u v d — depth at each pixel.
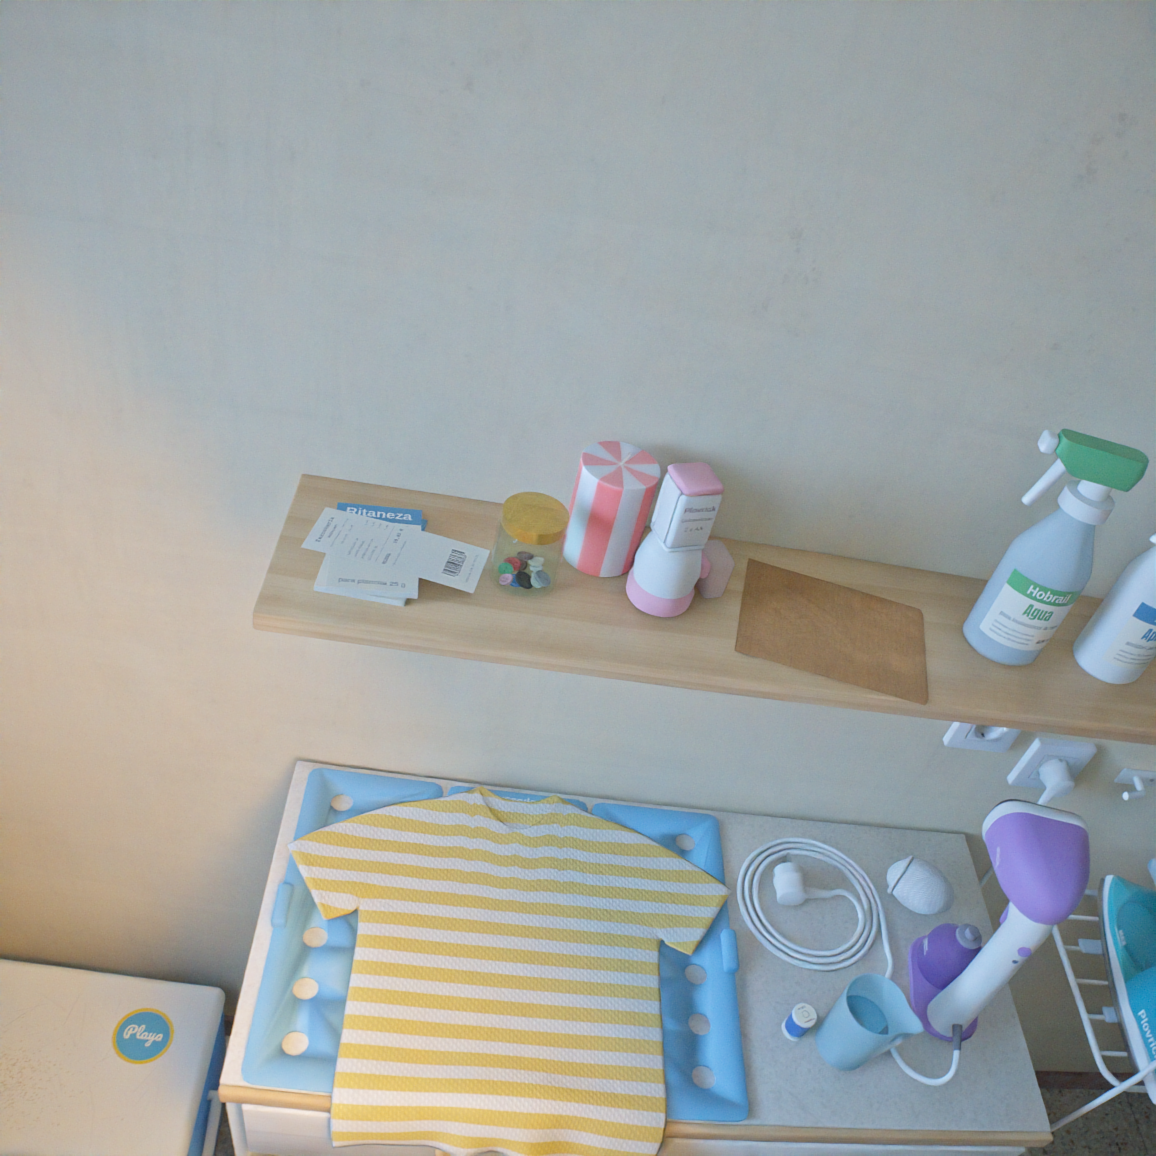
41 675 1.116
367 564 0.842
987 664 0.927
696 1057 1.012
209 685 1.126
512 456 0.926
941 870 1.263
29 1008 1.375
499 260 0.800
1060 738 1.205
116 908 1.454
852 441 0.918
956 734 1.178
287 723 1.170
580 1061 0.981
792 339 0.849
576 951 1.073
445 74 0.704
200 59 0.691
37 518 0.966
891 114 0.723
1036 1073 1.898
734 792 1.262
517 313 0.832
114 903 1.444
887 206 0.771
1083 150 0.738
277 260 0.796
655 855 1.188
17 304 0.814
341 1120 0.905
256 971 0.991
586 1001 1.031
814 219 0.779
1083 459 0.802
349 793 1.170
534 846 1.162
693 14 0.678
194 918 1.469
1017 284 0.813
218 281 0.807
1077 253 0.794
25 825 1.313
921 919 1.200
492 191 0.763
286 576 0.829
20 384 0.865
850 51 0.694
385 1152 0.989
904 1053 1.062
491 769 1.227
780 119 0.727
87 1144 1.263
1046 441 0.804
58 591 1.030
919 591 0.990
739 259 0.801
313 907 1.052
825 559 0.997
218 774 1.234
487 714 1.160
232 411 0.889
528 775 1.235
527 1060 0.967
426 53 0.693
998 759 1.230
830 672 0.873
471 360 0.860
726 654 0.867
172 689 1.131
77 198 0.756
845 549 1.002
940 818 1.310
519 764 1.221
